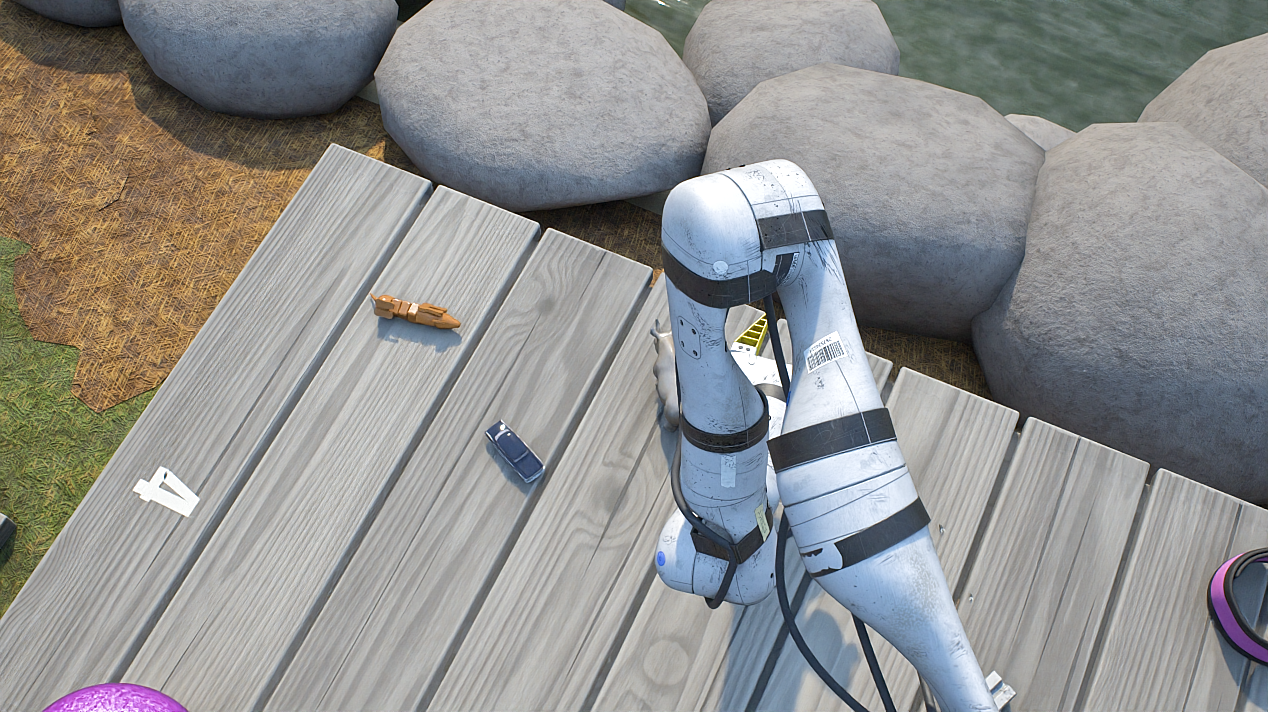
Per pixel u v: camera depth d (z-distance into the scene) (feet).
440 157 7.055
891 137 6.602
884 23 8.058
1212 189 6.000
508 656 4.224
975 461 4.517
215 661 4.223
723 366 3.186
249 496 4.488
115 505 4.478
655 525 4.425
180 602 4.316
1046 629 4.238
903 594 2.911
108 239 7.088
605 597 4.311
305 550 4.396
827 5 8.028
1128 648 4.204
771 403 4.002
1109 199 6.136
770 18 7.993
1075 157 6.462
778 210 3.004
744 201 2.983
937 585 2.941
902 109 6.800
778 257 3.019
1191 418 5.917
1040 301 6.188
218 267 6.994
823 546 2.951
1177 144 6.253
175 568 4.371
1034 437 4.553
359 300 4.889
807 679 4.177
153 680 4.196
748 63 7.761
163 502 4.475
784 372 3.284
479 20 7.296
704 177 3.047
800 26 7.863
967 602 4.284
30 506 6.378
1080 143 6.594
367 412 4.631
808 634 4.245
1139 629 4.232
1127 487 4.463
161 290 6.933
